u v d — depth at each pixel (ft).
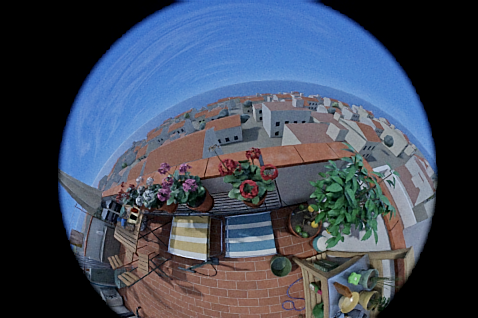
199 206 1.776
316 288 1.456
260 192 1.224
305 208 3.297
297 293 2.047
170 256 3.432
